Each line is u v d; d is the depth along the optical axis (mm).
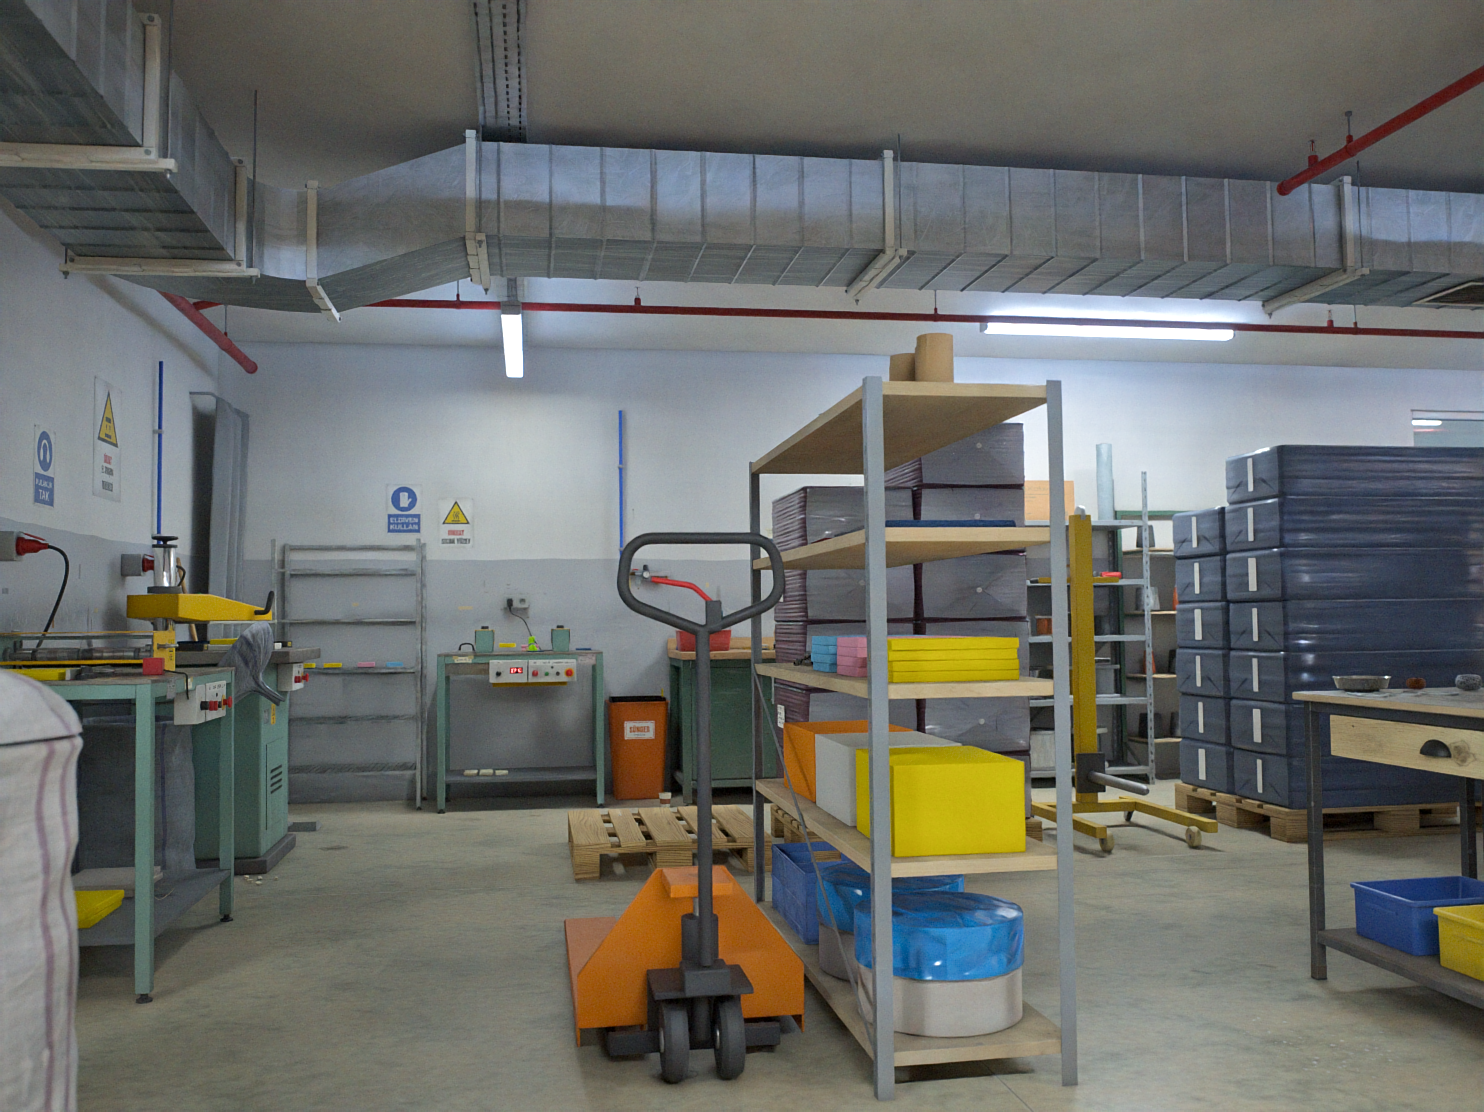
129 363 5659
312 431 7377
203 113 4057
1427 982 3061
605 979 2945
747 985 2795
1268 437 8378
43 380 4646
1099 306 6769
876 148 4453
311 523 7350
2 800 1585
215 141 3573
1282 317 7056
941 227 4376
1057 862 2763
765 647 7374
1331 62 3777
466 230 4081
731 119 4179
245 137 4265
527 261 4432
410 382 7483
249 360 6872
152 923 3449
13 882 1599
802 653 5377
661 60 3729
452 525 7480
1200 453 8291
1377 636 5729
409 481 7453
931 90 3965
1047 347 7791
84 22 2507
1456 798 5749
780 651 5881
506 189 4137
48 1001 1641
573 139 4334
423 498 7462
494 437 7548
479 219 4069
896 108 4103
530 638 7220
